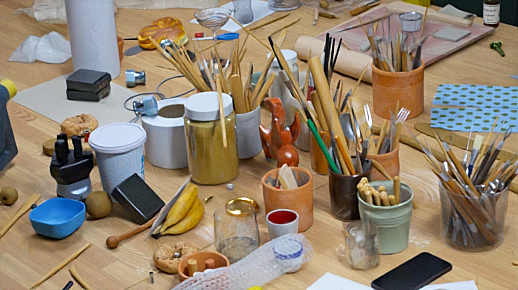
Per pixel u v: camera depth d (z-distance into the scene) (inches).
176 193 90.25
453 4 186.90
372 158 89.83
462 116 104.40
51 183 98.18
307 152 100.20
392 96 103.76
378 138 92.56
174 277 83.44
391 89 103.47
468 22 122.37
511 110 104.83
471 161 84.96
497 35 122.08
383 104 104.62
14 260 87.13
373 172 90.36
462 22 122.67
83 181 94.23
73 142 93.09
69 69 121.56
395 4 129.01
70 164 92.82
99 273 84.65
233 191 94.68
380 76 103.56
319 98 89.22
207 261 81.23
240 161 99.51
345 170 88.85
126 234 88.39
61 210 92.21
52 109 112.22
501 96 107.75
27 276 84.95
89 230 90.48
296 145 100.88
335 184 87.80
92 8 114.05
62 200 91.91
